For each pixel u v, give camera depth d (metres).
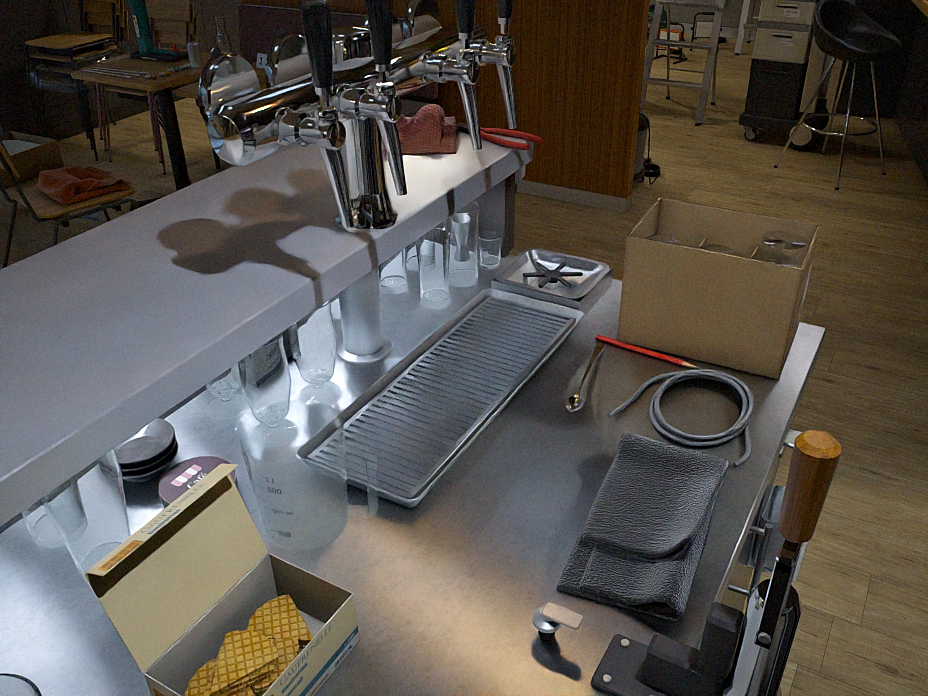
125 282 1.052
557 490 1.044
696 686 0.757
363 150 1.119
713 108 5.787
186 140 5.427
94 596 0.912
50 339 0.936
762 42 4.825
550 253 1.526
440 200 1.279
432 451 1.084
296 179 1.352
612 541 0.936
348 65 1.025
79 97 4.919
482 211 1.584
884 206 4.260
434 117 1.505
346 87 0.995
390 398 1.219
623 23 3.808
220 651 0.796
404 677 0.817
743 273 1.183
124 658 0.842
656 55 7.055
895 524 2.331
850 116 4.685
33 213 3.184
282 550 0.966
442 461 1.066
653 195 4.444
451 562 0.945
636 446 1.063
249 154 0.892
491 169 1.401
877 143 5.099
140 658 0.741
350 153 1.122
